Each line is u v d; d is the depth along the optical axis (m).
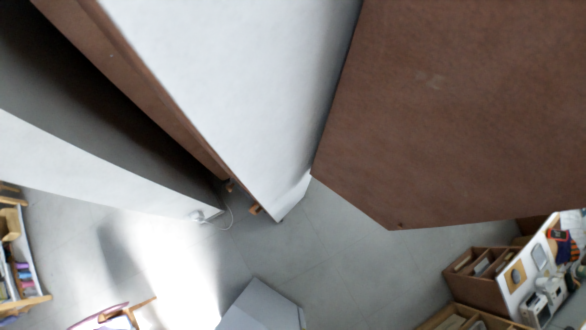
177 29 0.123
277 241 2.022
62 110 0.495
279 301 1.691
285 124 0.394
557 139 0.182
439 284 1.907
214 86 0.191
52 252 1.979
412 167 0.452
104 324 1.416
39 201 2.101
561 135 0.175
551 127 0.179
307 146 0.656
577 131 0.157
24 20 0.401
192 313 1.885
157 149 1.159
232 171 0.366
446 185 0.417
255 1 0.149
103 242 2.014
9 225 1.776
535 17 0.123
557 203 0.236
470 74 0.214
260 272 1.967
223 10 0.136
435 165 0.394
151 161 1.007
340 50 0.332
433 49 0.223
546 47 0.133
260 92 0.257
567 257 1.181
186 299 1.913
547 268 1.210
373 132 0.446
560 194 0.223
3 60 0.316
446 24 0.189
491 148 0.270
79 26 0.430
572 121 0.155
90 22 0.441
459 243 1.983
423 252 1.977
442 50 0.216
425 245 1.990
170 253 2.000
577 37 0.107
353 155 0.587
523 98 0.185
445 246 1.982
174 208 1.342
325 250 2.001
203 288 1.936
